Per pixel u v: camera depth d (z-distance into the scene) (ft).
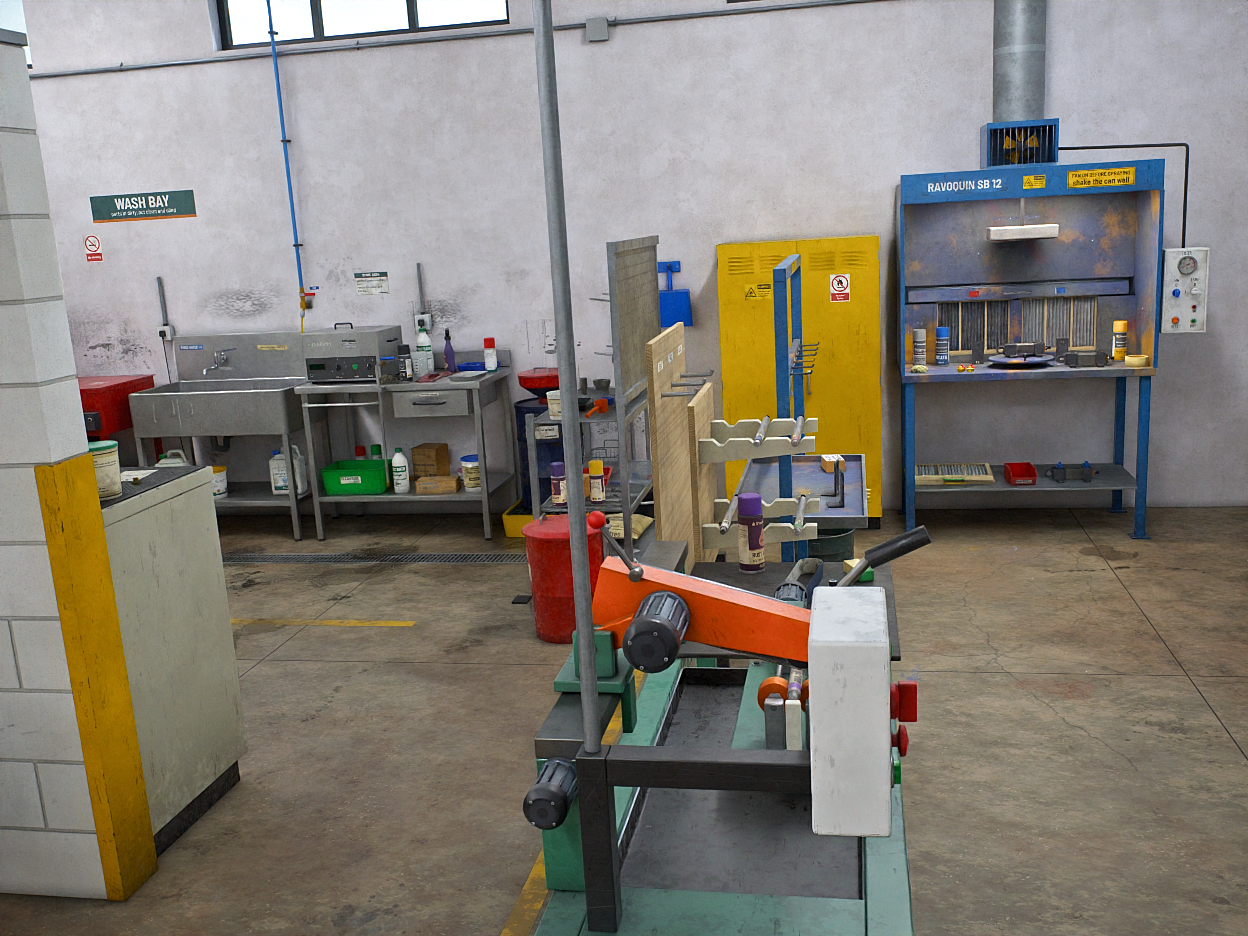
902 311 18.889
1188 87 19.261
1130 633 14.992
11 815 10.233
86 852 10.171
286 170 22.274
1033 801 10.987
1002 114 19.004
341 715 13.883
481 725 13.376
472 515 23.137
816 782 4.367
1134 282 19.552
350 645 16.228
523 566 19.489
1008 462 21.152
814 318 19.707
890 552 5.328
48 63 22.880
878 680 4.233
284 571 20.019
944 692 13.531
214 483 22.211
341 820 11.394
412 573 19.462
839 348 19.741
